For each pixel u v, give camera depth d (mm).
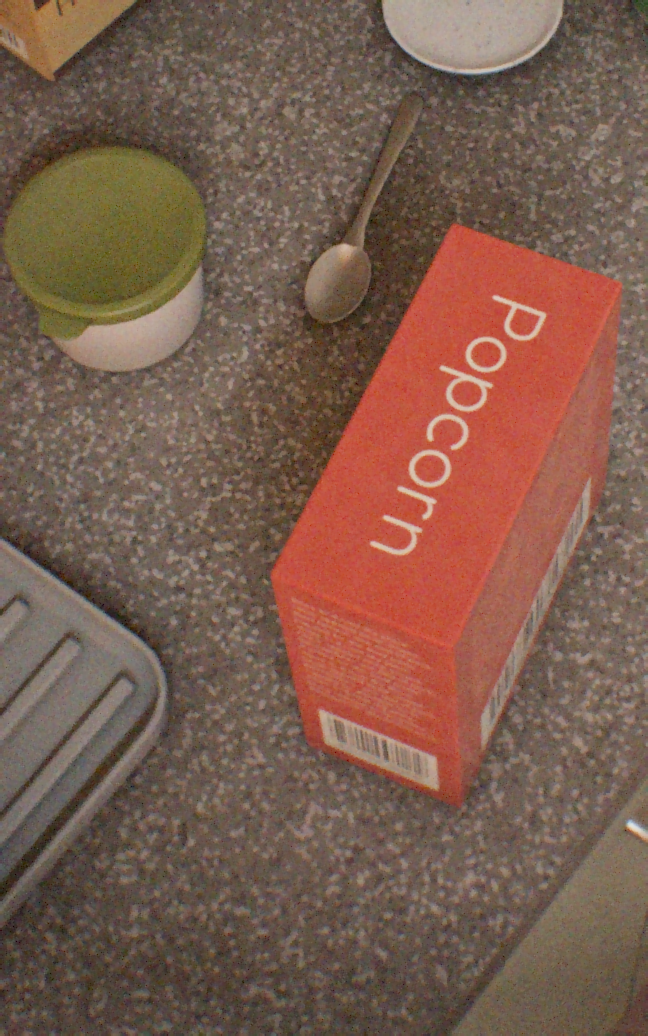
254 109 1086
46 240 975
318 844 886
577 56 1095
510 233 1040
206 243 977
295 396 998
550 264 828
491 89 1086
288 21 1115
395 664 784
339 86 1091
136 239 973
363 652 788
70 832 877
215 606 945
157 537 963
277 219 1050
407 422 795
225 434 989
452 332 814
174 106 1089
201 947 865
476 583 760
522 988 1142
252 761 906
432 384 803
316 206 1053
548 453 795
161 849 888
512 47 1093
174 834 891
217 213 1054
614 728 907
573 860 893
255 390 1001
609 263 1029
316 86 1092
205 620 941
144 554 959
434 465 785
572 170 1058
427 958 859
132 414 997
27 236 977
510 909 868
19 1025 851
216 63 1103
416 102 1081
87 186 990
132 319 958
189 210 979
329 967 859
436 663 766
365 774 901
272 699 921
